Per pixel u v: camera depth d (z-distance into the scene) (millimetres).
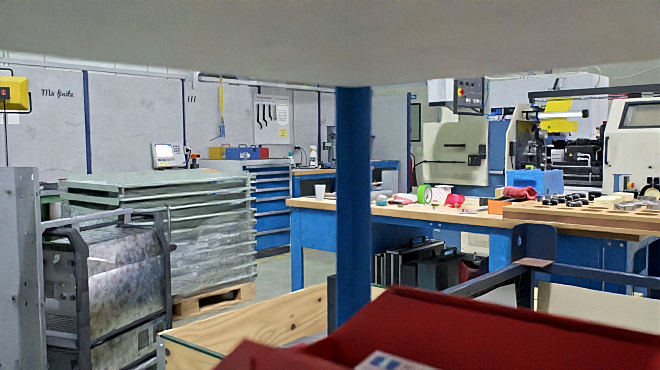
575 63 543
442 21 344
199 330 2430
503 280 2152
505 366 527
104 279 2602
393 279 3240
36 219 2276
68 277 2529
